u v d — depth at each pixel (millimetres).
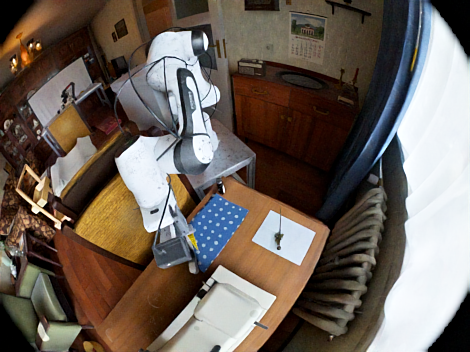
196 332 180
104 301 878
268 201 594
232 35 1234
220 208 593
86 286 935
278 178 1527
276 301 388
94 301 855
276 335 745
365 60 756
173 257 279
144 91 1556
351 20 578
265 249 494
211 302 212
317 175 1505
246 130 1608
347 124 932
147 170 312
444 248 178
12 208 827
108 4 1217
